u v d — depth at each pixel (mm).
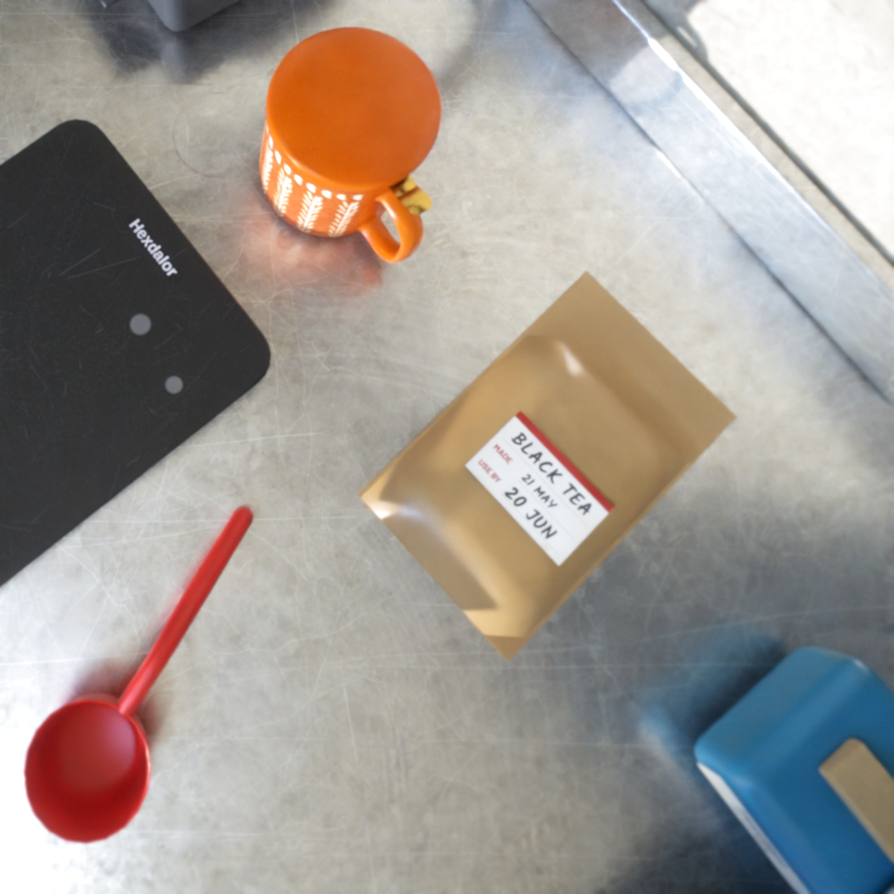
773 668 424
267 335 465
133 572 433
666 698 420
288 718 416
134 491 443
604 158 494
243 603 429
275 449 449
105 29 512
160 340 439
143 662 389
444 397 457
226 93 502
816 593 433
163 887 397
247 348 438
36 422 427
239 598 430
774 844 367
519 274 475
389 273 475
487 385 452
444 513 419
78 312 442
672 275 476
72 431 426
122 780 405
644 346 464
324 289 472
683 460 446
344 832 404
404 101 389
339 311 469
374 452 449
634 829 405
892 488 447
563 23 500
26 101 500
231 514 441
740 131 434
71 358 436
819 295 454
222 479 445
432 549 424
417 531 426
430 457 435
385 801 407
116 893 396
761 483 447
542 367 439
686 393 458
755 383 460
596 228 483
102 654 423
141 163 490
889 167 390
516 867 400
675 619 429
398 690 420
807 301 464
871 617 430
